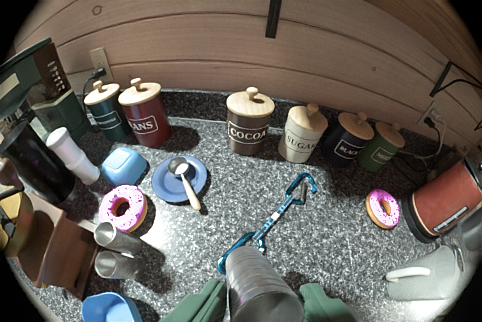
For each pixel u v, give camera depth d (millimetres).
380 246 251
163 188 303
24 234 76
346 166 392
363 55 291
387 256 233
